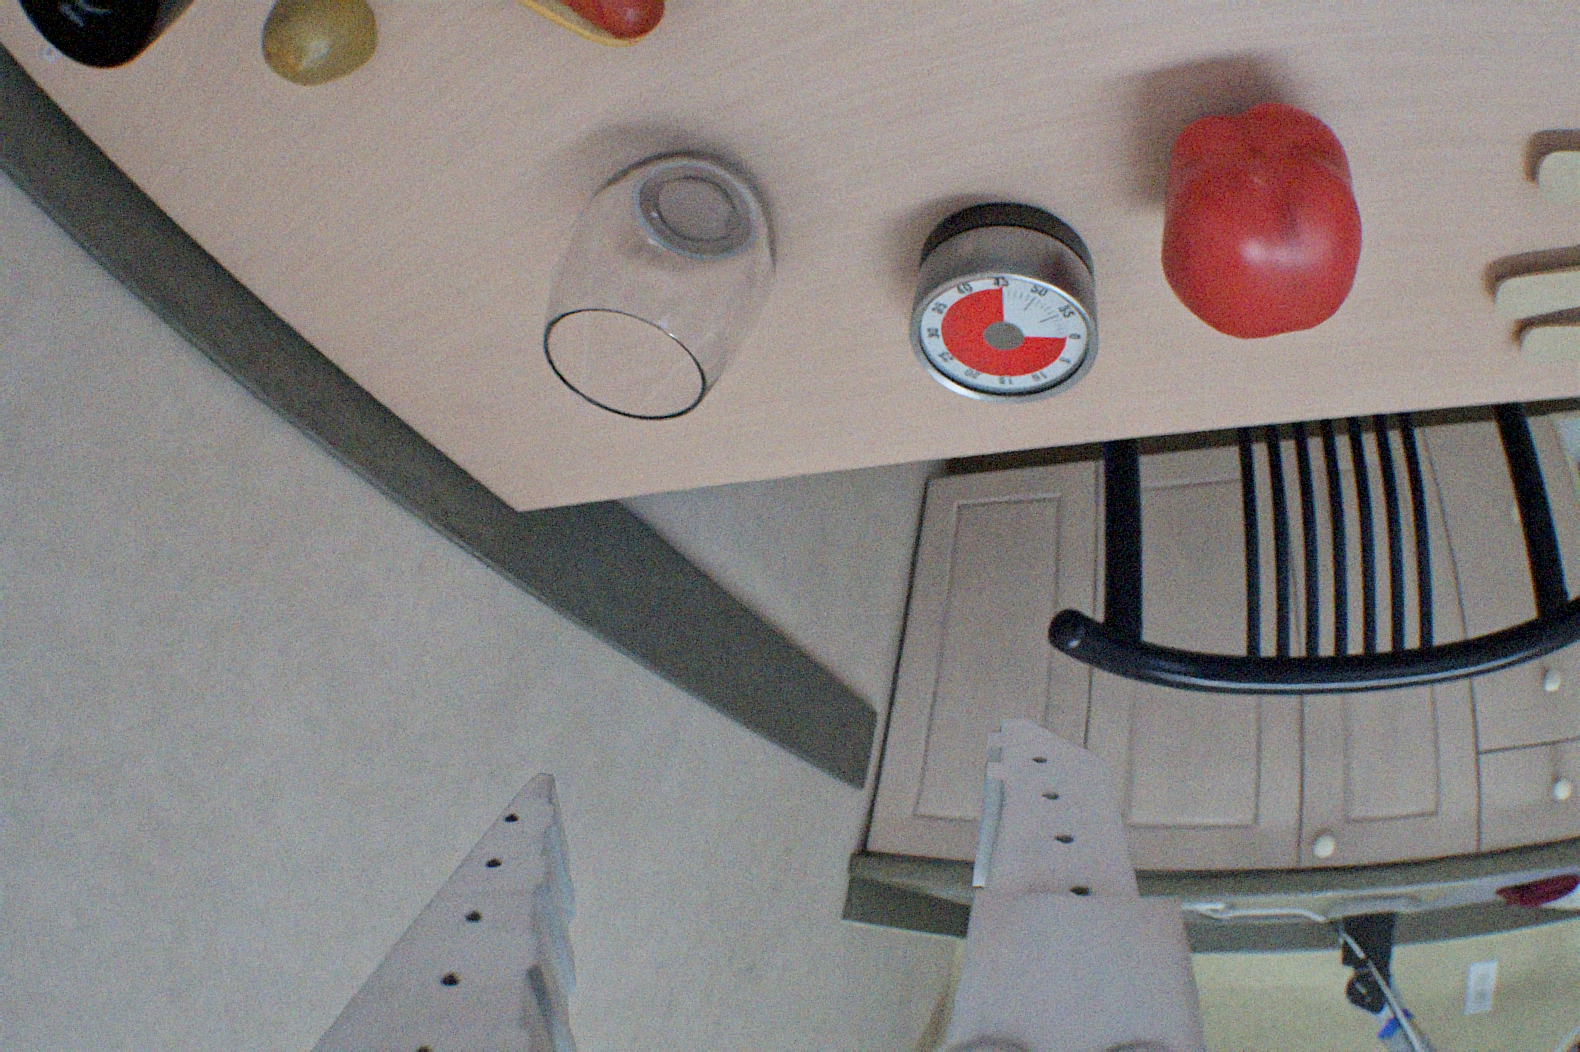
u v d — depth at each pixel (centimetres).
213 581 43.4
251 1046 37.4
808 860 107.1
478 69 28.1
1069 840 7.9
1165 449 142.6
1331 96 21.0
